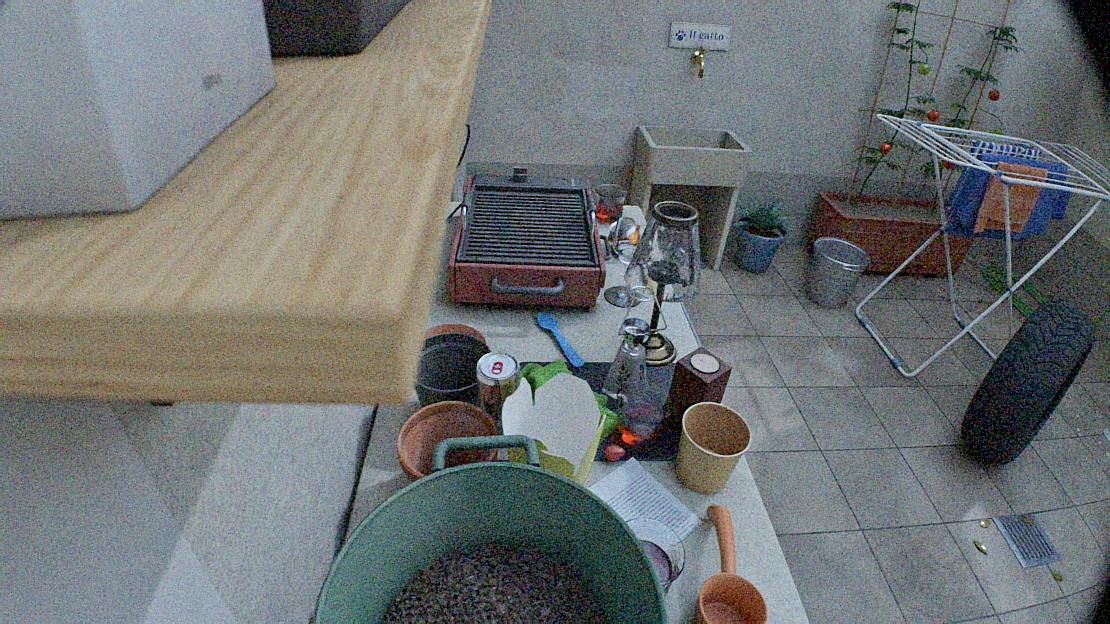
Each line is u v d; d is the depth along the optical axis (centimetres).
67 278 8.8
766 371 227.8
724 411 73.1
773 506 175.0
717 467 68.3
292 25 21.4
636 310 105.2
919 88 264.2
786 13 244.6
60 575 22.1
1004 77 258.8
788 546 163.5
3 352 8.7
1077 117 265.4
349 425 71.9
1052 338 157.1
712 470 68.8
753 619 56.6
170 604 31.0
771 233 284.9
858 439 198.9
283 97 17.4
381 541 46.0
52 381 9.1
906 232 277.2
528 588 49.3
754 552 65.7
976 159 181.3
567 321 101.5
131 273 8.9
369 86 18.6
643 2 242.1
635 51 254.7
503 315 102.3
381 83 18.9
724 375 73.8
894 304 273.0
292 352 8.9
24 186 10.1
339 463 67.5
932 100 248.7
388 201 11.4
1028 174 181.5
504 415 62.8
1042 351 157.5
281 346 8.8
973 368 234.2
